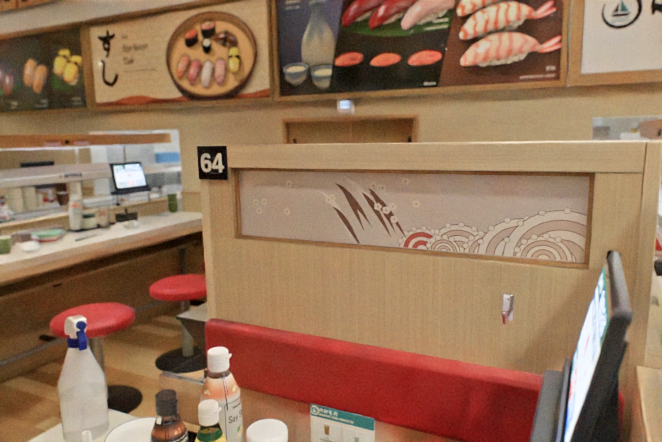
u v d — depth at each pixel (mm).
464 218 1120
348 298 1250
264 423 857
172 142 7769
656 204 934
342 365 1221
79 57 4045
